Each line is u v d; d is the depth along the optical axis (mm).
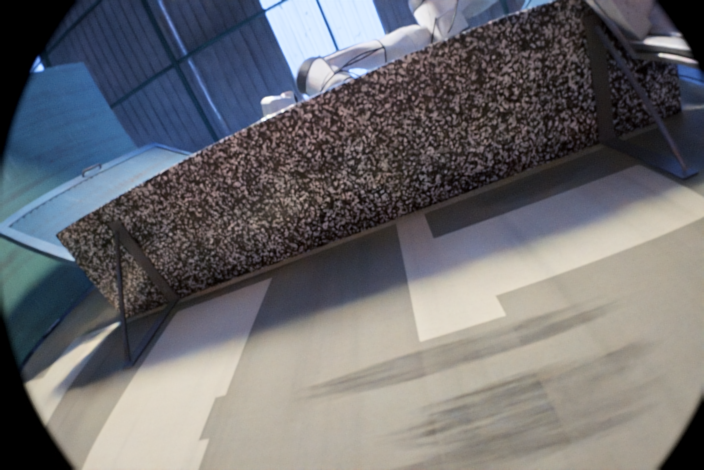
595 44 474
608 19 431
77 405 503
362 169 580
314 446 293
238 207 613
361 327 409
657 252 314
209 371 452
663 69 488
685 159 414
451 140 557
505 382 275
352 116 537
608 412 217
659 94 510
